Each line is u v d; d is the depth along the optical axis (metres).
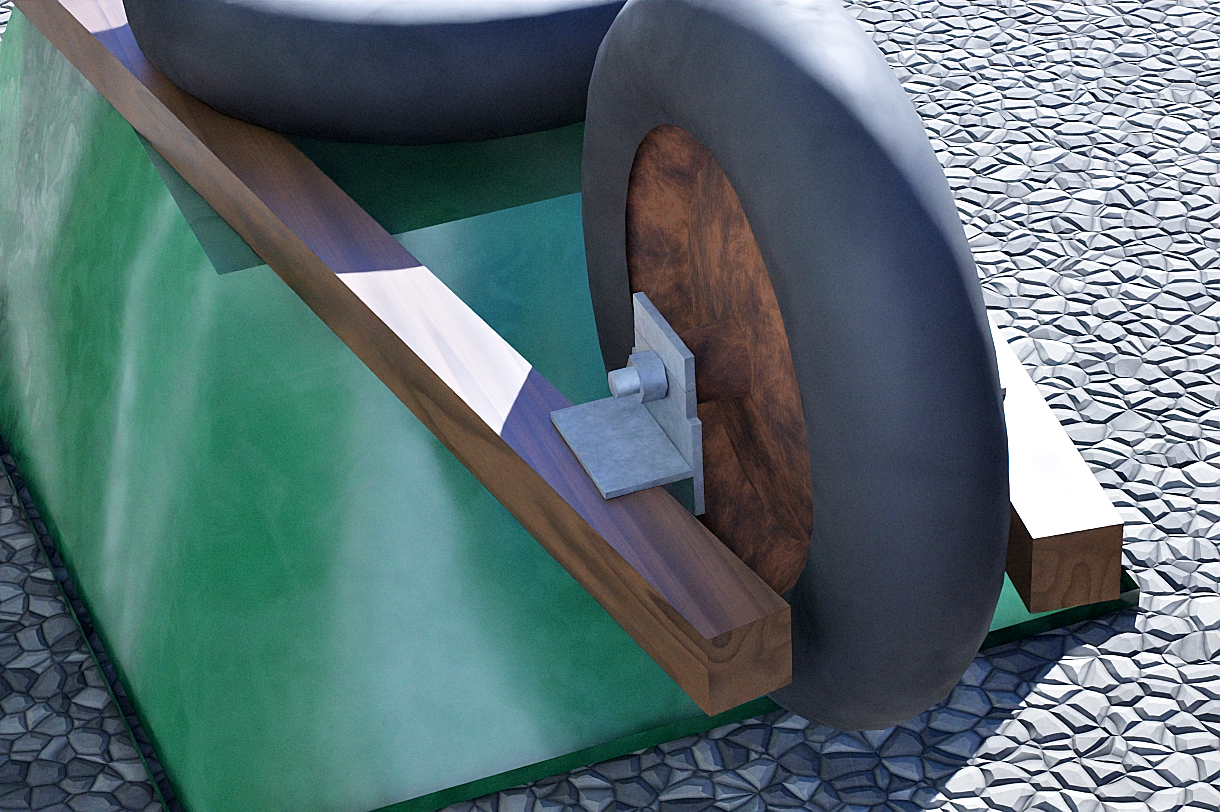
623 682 1.493
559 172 1.516
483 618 1.473
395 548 1.461
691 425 1.174
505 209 1.484
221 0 1.468
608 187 1.274
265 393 1.445
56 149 1.715
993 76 2.139
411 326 1.307
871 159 1.055
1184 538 1.619
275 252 1.427
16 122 1.799
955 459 1.056
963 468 1.058
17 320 1.757
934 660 1.115
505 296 1.482
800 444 1.178
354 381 1.458
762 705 1.501
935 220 1.056
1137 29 2.195
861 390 1.052
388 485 1.461
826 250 1.053
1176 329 1.814
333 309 1.373
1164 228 1.926
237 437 1.440
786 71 1.078
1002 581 1.115
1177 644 1.536
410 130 1.440
